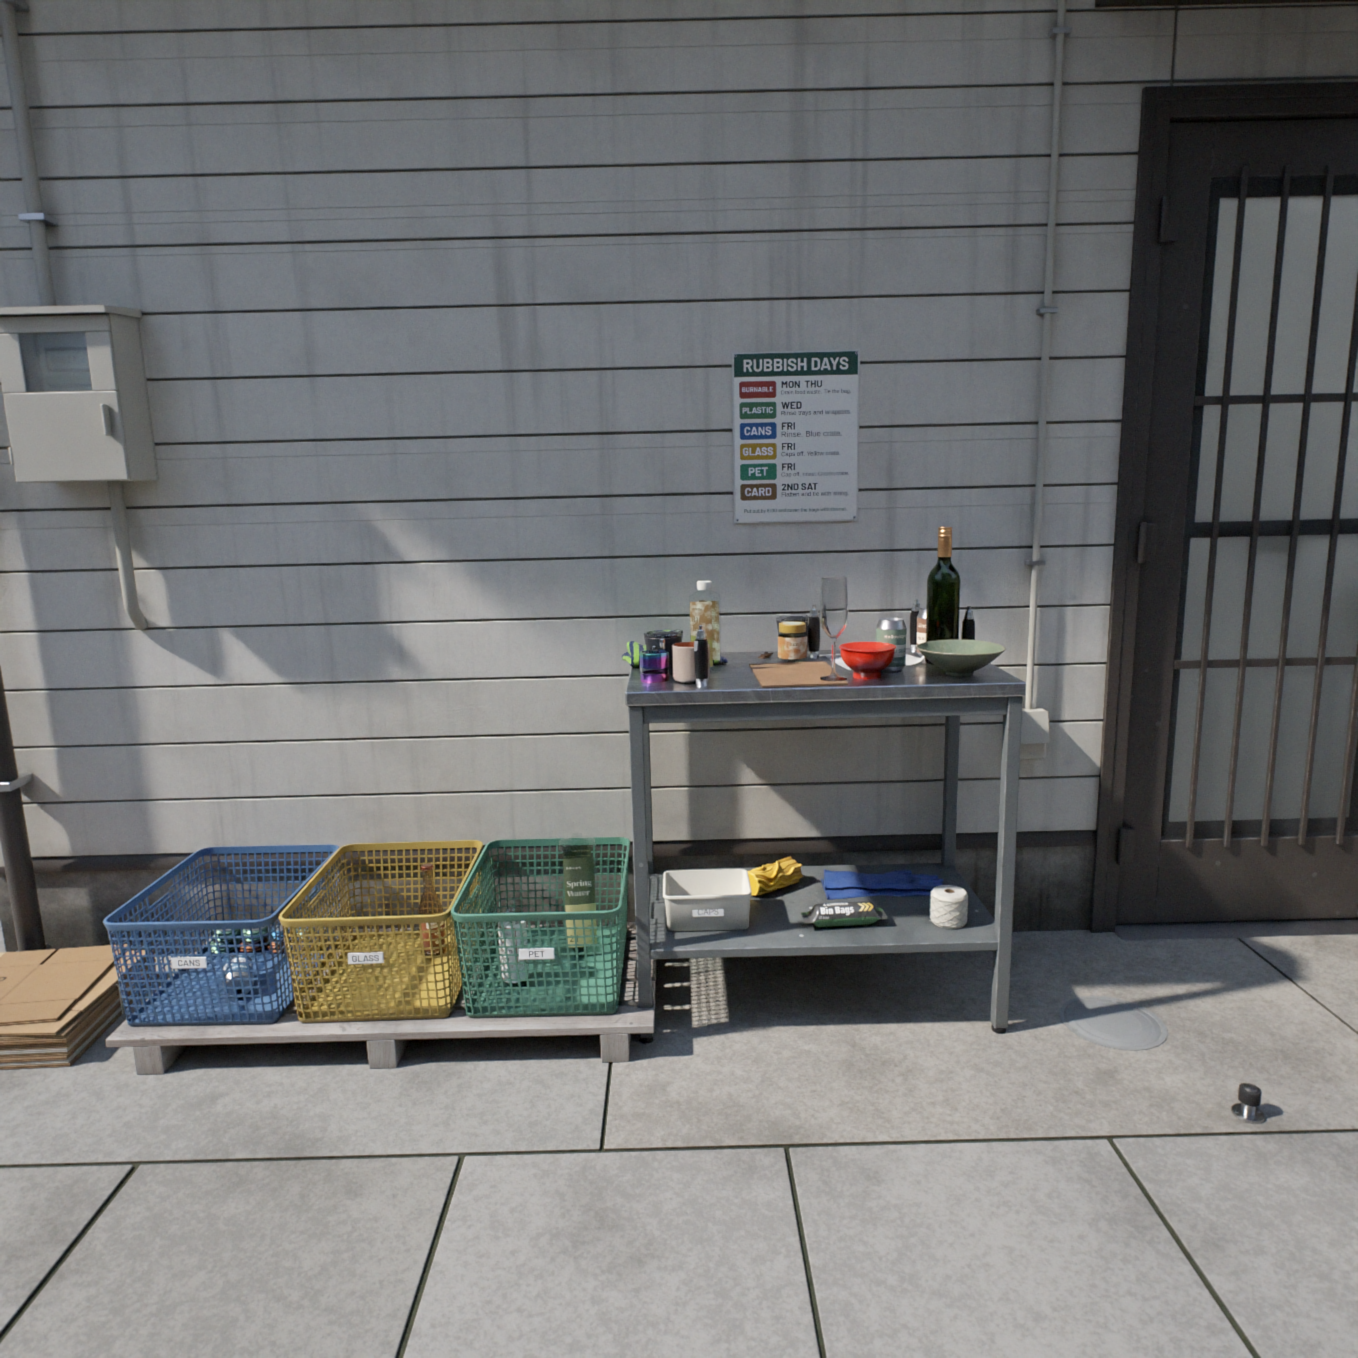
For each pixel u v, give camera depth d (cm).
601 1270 150.2
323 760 248.2
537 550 238.3
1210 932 255.8
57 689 245.0
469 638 242.4
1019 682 196.3
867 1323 139.6
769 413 231.9
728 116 219.8
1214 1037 208.5
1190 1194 163.0
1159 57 218.1
